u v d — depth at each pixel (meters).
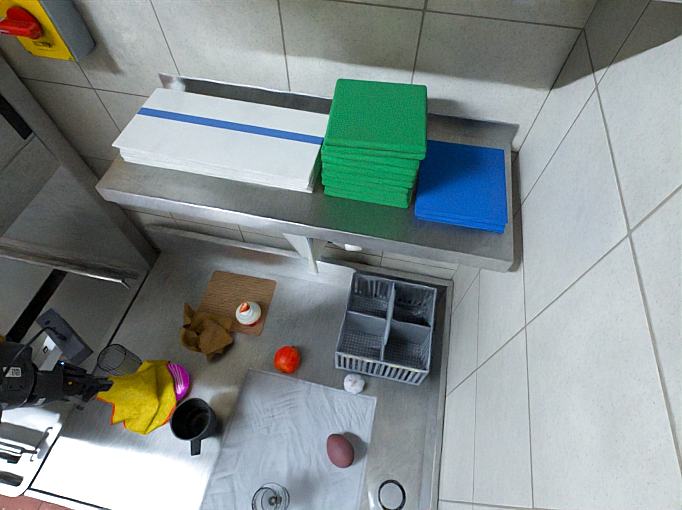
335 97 0.498
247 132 0.582
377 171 0.493
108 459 0.872
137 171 0.582
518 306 0.513
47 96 0.763
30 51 0.605
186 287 1.106
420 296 1.009
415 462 0.874
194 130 0.583
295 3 0.514
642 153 0.308
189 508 0.824
